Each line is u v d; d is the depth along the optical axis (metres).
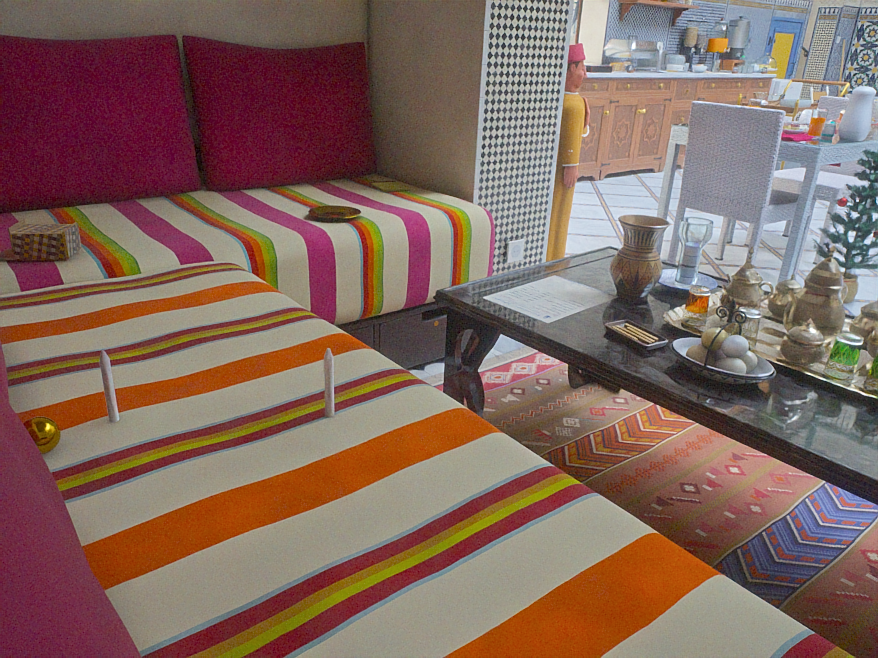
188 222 1.999
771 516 1.699
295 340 1.264
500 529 0.791
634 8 6.380
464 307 1.681
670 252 3.644
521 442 1.965
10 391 1.043
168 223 1.982
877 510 1.739
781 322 1.654
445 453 0.932
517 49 2.362
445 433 0.979
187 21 2.323
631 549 0.773
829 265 1.450
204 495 0.829
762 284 1.709
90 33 2.159
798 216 3.176
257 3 2.447
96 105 2.067
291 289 1.911
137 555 0.730
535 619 0.673
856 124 3.196
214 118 2.301
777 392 1.317
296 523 0.786
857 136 3.216
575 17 6.480
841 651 0.661
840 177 4.060
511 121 2.456
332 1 2.618
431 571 0.728
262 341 1.259
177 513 0.797
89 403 1.017
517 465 0.920
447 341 1.801
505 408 2.143
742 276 1.573
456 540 0.772
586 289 1.820
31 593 0.292
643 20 6.513
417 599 0.690
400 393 1.080
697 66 6.558
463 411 1.043
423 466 0.899
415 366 2.399
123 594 0.677
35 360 1.135
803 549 1.591
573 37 9.183
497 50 2.309
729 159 3.255
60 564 0.339
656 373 1.365
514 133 2.485
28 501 0.343
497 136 2.438
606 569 0.738
